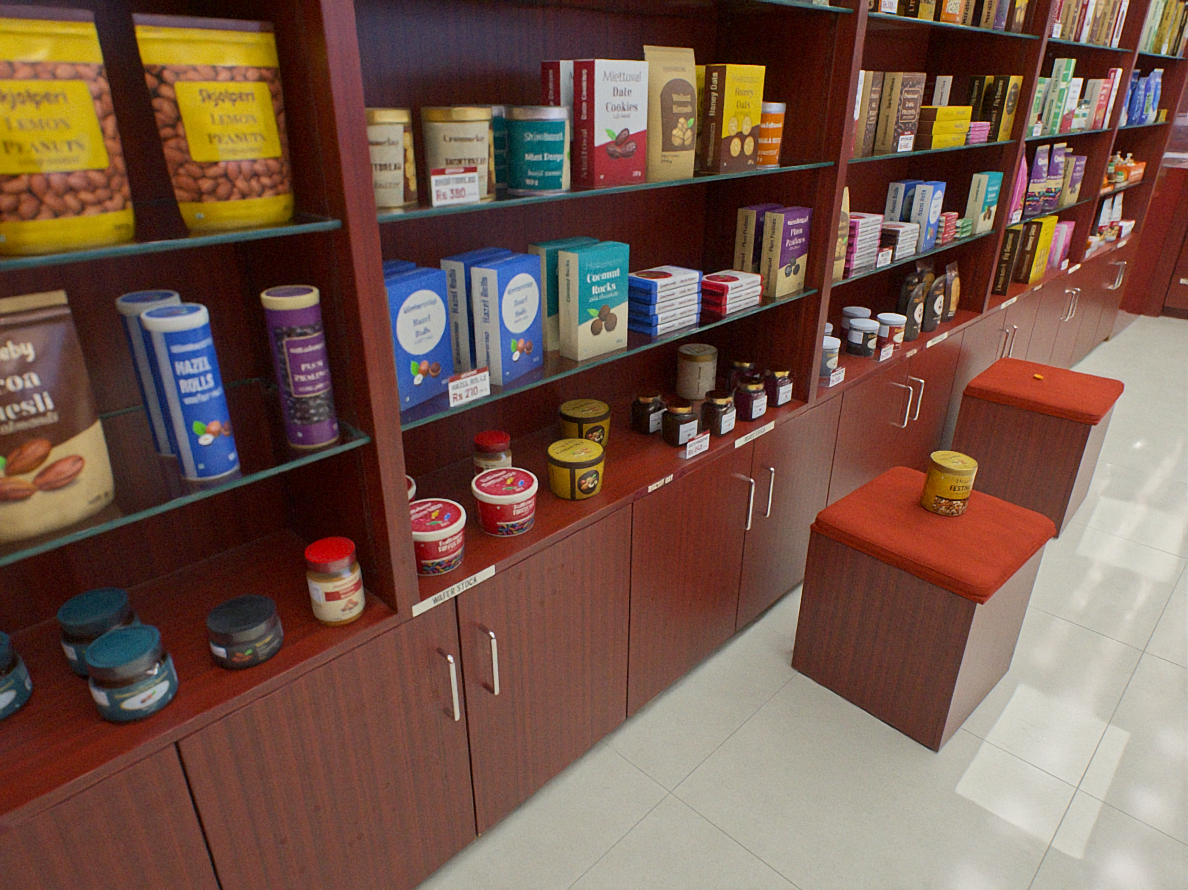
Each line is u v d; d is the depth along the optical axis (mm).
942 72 2584
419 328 1118
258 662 1052
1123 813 1597
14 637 1106
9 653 958
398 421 1056
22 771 891
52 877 896
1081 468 2488
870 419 2272
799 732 1793
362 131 897
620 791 1640
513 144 1152
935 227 2289
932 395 2603
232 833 1061
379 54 1249
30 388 774
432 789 1339
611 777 1673
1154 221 4486
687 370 1933
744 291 1636
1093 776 1682
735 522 1853
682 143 1362
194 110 809
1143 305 5066
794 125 1748
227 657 1036
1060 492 2507
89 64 735
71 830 896
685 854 1506
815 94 1693
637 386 2002
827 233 1771
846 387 2082
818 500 2174
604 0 1547
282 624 1136
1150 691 1921
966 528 1712
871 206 2645
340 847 1220
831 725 1813
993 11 2114
